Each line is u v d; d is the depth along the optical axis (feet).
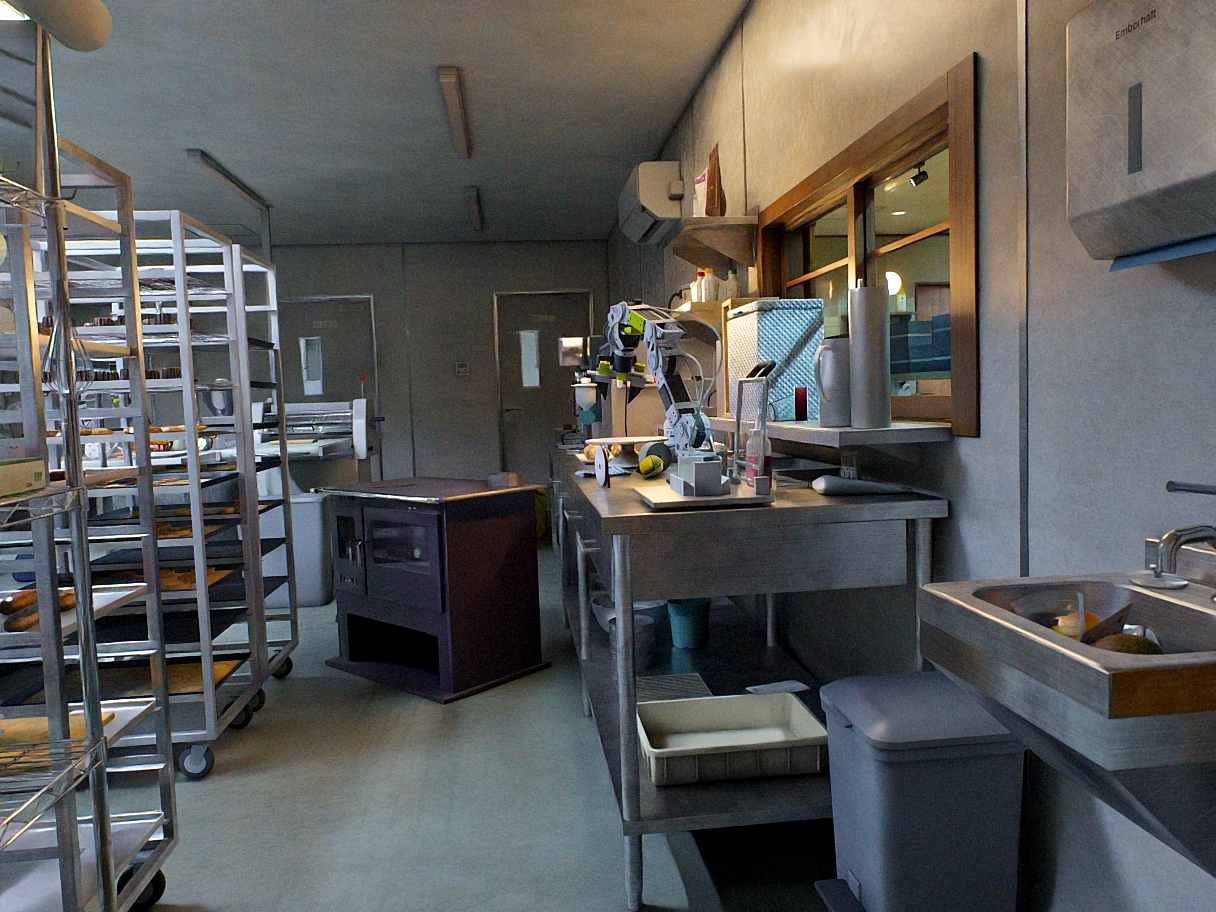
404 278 25.339
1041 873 5.218
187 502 15.108
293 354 25.535
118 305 11.166
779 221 9.930
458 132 14.505
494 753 8.895
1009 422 5.346
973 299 5.647
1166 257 3.660
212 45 11.098
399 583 11.018
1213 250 3.748
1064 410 4.808
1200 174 3.254
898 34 6.594
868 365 6.094
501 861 6.812
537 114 14.265
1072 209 3.995
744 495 6.089
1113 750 2.780
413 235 24.214
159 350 10.823
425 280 25.415
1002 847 4.957
